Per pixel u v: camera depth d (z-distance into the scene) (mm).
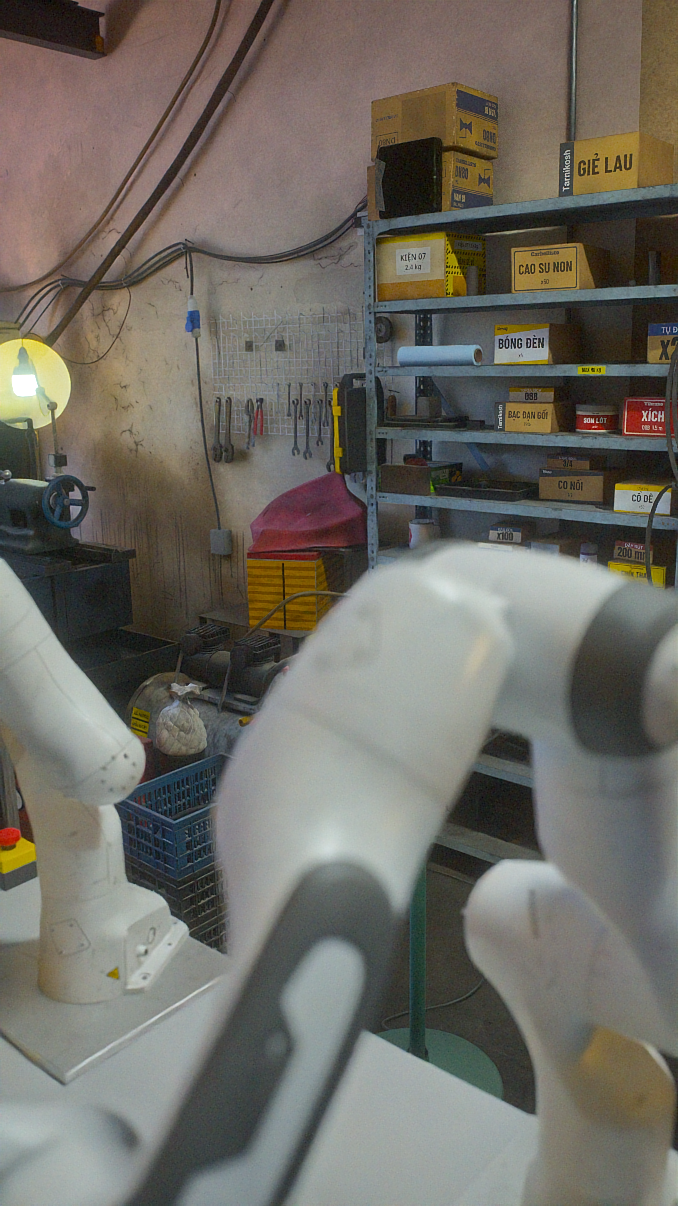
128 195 3883
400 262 2766
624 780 640
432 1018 2370
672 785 653
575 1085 756
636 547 2528
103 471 4324
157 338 3931
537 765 687
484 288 2830
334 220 3255
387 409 3229
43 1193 395
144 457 4124
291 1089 384
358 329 3278
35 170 4240
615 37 2546
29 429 3647
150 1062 1154
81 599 3166
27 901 1514
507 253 2873
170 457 4016
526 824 3107
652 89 2512
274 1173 375
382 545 3238
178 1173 358
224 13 3387
